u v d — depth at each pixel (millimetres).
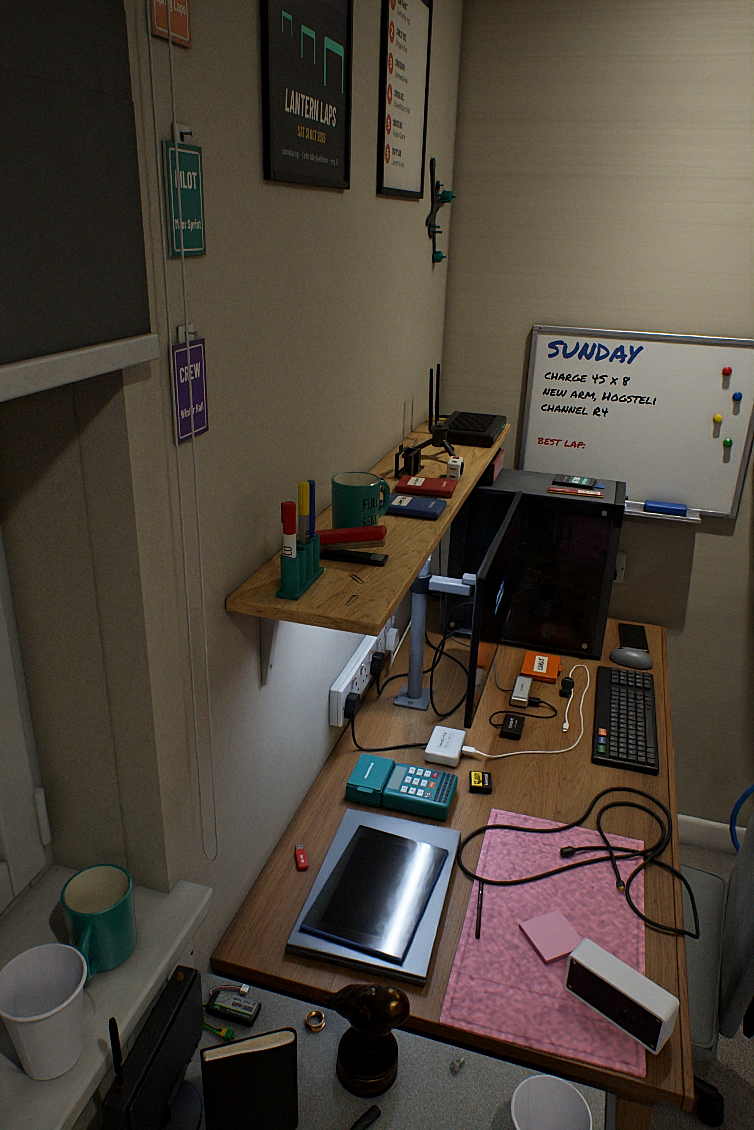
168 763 1014
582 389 2134
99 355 721
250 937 1266
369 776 1572
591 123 1918
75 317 696
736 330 1989
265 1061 920
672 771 1686
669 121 1872
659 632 2262
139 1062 885
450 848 1428
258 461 1148
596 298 2054
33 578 932
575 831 1504
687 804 2506
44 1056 814
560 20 1861
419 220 1797
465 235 2089
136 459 850
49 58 626
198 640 1046
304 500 1110
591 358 2100
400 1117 1000
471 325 2167
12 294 621
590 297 2057
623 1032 1132
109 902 1004
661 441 2125
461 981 1200
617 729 1782
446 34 1797
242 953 1238
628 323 2054
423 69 1643
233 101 939
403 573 1200
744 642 2268
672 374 2057
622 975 1136
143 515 878
